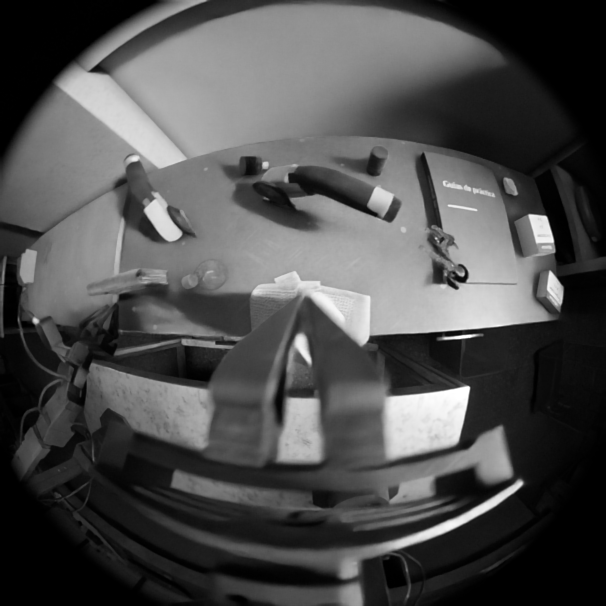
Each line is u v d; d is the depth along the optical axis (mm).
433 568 412
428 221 364
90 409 443
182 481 404
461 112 313
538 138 246
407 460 50
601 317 833
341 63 258
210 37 164
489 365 817
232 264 398
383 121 427
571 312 947
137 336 1293
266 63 257
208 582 391
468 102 271
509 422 1010
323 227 383
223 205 404
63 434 165
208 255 403
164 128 391
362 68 264
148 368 1278
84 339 253
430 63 203
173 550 576
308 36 191
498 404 1035
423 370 516
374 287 372
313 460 376
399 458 51
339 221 381
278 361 74
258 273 392
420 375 541
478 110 281
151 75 208
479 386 1062
